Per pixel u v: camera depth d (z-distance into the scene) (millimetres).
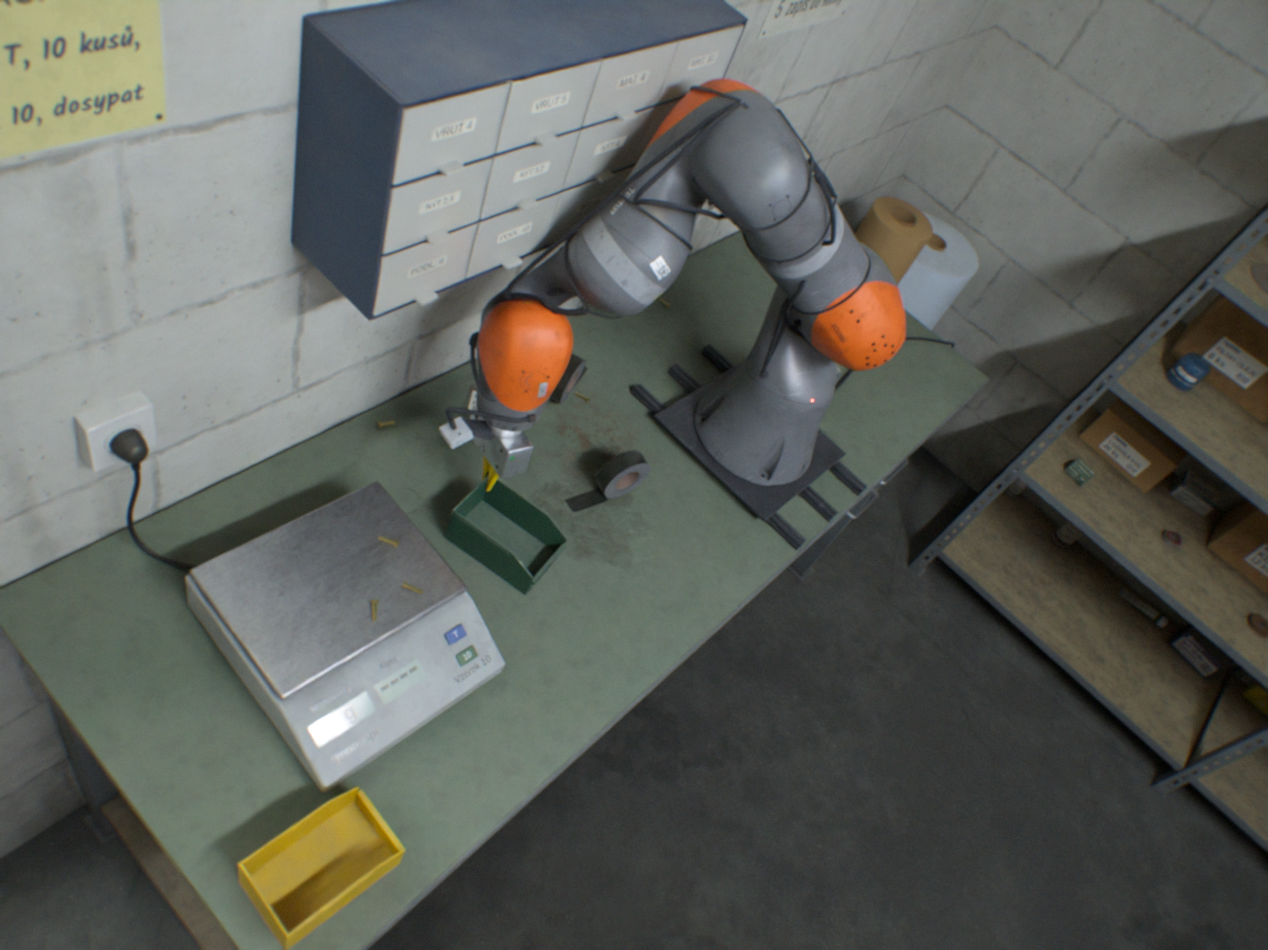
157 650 1253
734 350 2001
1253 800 2687
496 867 2072
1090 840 2601
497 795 1278
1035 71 2607
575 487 1642
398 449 1573
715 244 2213
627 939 2067
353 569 1297
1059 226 2749
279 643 1201
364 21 996
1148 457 2657
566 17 1139
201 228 1070
